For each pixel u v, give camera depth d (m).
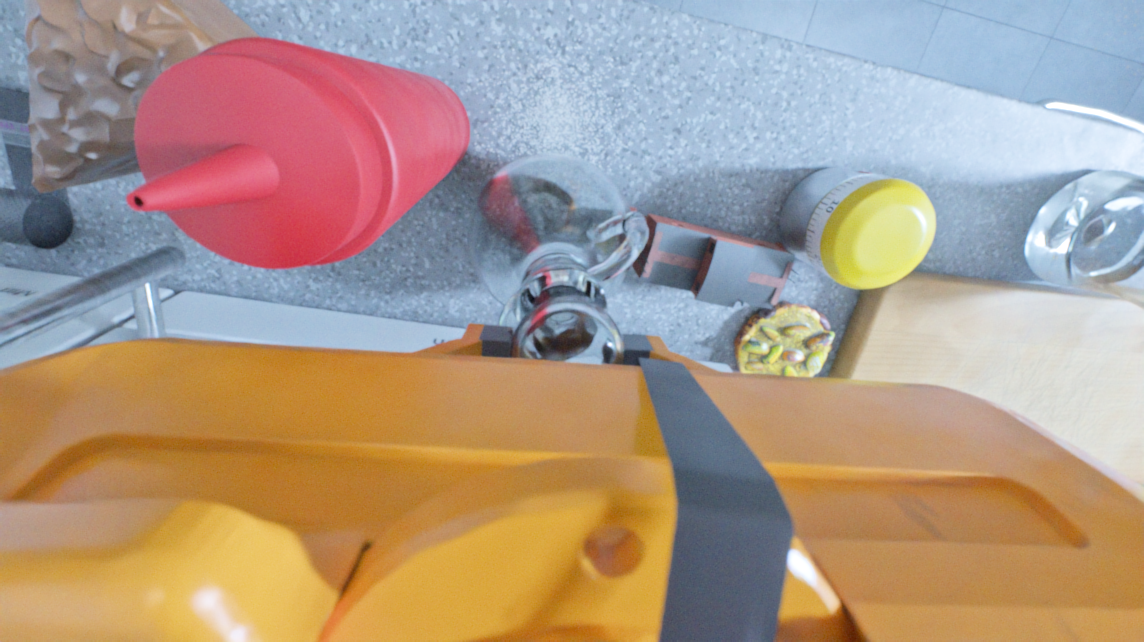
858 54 1.108
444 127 0.186
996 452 0.085
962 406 0.101
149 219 0.270
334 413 0.078
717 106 0.271
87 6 0.174
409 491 0.065
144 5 0.178
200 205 0.084
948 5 1.082
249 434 0.070
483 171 0.275
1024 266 0.332
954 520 0.069
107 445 0.068
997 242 0.323
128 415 0.072
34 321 0.156
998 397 0.351
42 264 0.275
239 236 0.107
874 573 0.055
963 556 0.059
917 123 0.285
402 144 0.124
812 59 0.265
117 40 0.180
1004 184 0.306
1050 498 0.073
